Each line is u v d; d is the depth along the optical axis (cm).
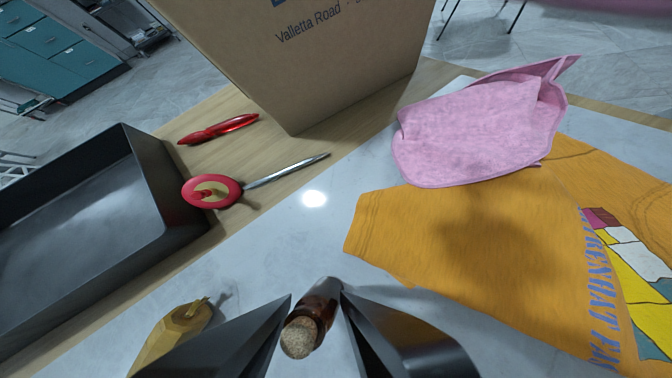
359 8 11.4
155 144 22.0
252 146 20.5
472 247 11.1
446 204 11.9
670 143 12.2
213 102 25.9
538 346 9.6
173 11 7.8
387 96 19.4
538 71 14.6
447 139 14.7
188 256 16.4
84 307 15.6
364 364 6.4
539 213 10.9
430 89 18.6
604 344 8.0
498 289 10.3
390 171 15.6
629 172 11.7
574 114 14.3
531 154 11.9
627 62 90.6
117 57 216.2
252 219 16.6
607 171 11.9
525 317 9.7
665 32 93.0
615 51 94.5
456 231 11.5
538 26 112.7
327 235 14.4
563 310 9.1
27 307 17.3
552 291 9.6
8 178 173.1
